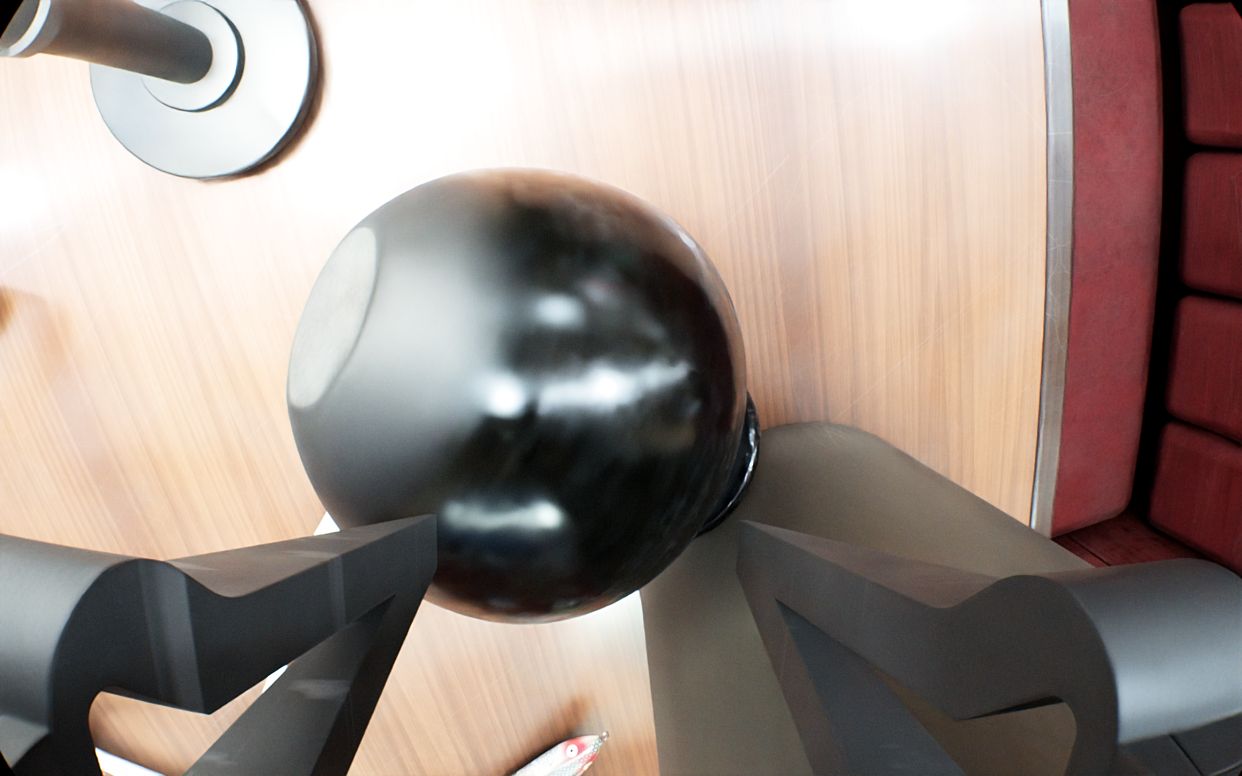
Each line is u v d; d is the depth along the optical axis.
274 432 0.270
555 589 0.155
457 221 0.145
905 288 0.291
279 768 0.066
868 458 0.247
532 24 0.233
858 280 0.286
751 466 0.232
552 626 0.324
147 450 0.263
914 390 0.310
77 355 0.245
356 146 0.238
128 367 0.251
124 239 0.234
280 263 0.248
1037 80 0.267
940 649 0.056
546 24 0.234
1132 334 0.669
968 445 0.326
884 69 0.257
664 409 0.146
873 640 0.068
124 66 0.162
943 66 0.259
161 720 0.311
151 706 0.307
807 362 0.296
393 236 0.146
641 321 0.145
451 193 0.154
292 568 0.066
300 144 0.234
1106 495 0.742
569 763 0.325
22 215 0.223
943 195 0.279
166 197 0.232
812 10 0.245
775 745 0.133
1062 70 0.266
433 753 0.342
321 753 0.069
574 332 0.138
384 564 0.087
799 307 0.286
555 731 0.349
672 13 0.238
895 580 0.069
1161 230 0.702
